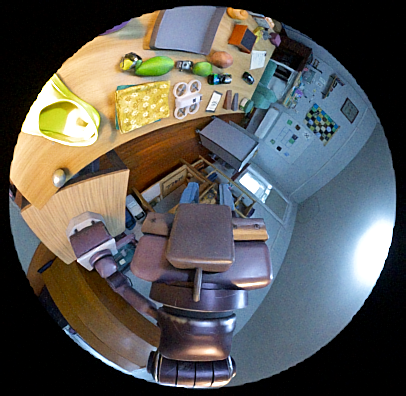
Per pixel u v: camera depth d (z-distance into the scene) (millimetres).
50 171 107
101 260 316
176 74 206
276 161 2832
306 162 2199
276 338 481
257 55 235
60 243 245
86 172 554
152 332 713
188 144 1806
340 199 1259
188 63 162
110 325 438
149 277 56
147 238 74
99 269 293
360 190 711
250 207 2057
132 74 131
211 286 52
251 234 77
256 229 80
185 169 1917
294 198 3005
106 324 421
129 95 160
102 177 352
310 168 2190
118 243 461
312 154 1963
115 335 362
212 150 1882
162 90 206
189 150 1964
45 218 148
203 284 52
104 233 383
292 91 814
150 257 64
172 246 50
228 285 54
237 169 1799
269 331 691
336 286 438
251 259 63
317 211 1894
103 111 156
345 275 408
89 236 328
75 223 289
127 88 141
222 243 51
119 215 594
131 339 415
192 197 116
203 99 368
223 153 1676
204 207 68
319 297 567
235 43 134
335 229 1089
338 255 743
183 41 102
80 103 79
